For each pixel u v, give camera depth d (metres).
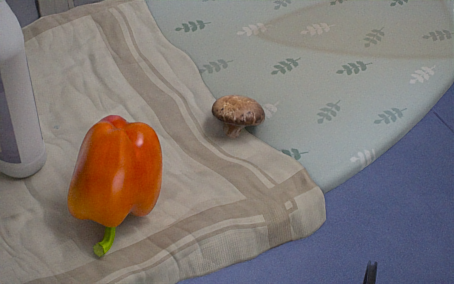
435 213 2.001
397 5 1.090
